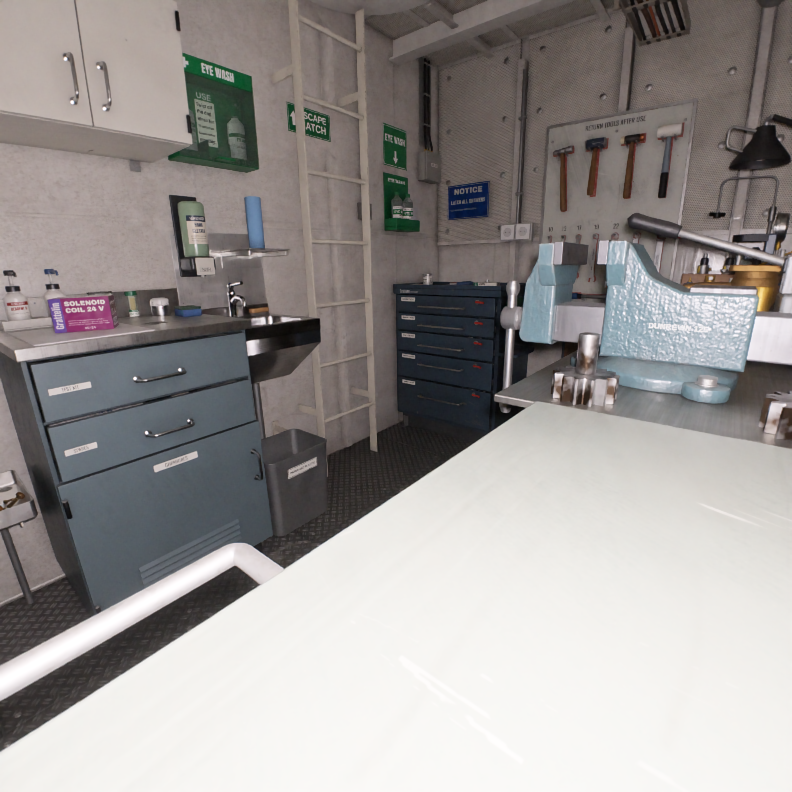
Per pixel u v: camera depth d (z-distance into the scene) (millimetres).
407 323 2588
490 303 2206
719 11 1708
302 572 191
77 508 1025
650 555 197
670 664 142
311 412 2113
